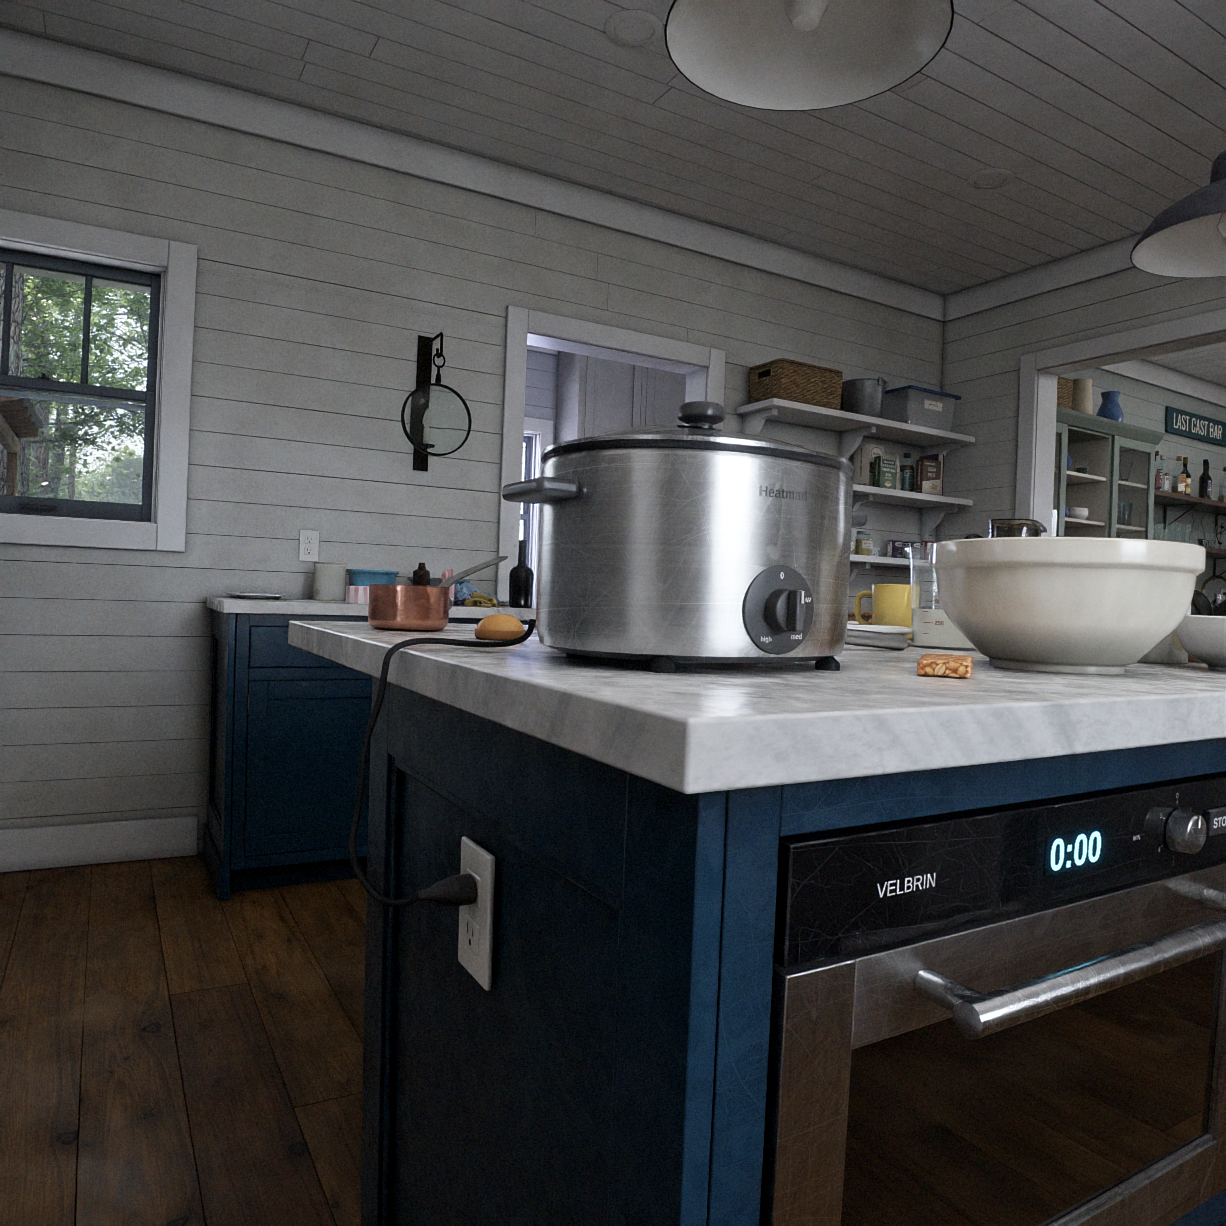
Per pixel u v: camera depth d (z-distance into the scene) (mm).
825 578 741
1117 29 2553
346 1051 1831
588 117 3216
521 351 3660
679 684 601
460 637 1084
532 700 589
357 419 3354
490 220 3592
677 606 682
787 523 710
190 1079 1690
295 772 2778
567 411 5858
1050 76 2814
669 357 4024
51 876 2798
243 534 3166
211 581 3117
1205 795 735
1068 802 636
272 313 3186
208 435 3095
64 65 2805
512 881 717
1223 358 5811
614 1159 541
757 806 495
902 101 3016
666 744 449
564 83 2999
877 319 4699
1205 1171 769
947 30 1137
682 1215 479
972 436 4692
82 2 2594
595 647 703
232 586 3153
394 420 3431
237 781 2684
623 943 538
